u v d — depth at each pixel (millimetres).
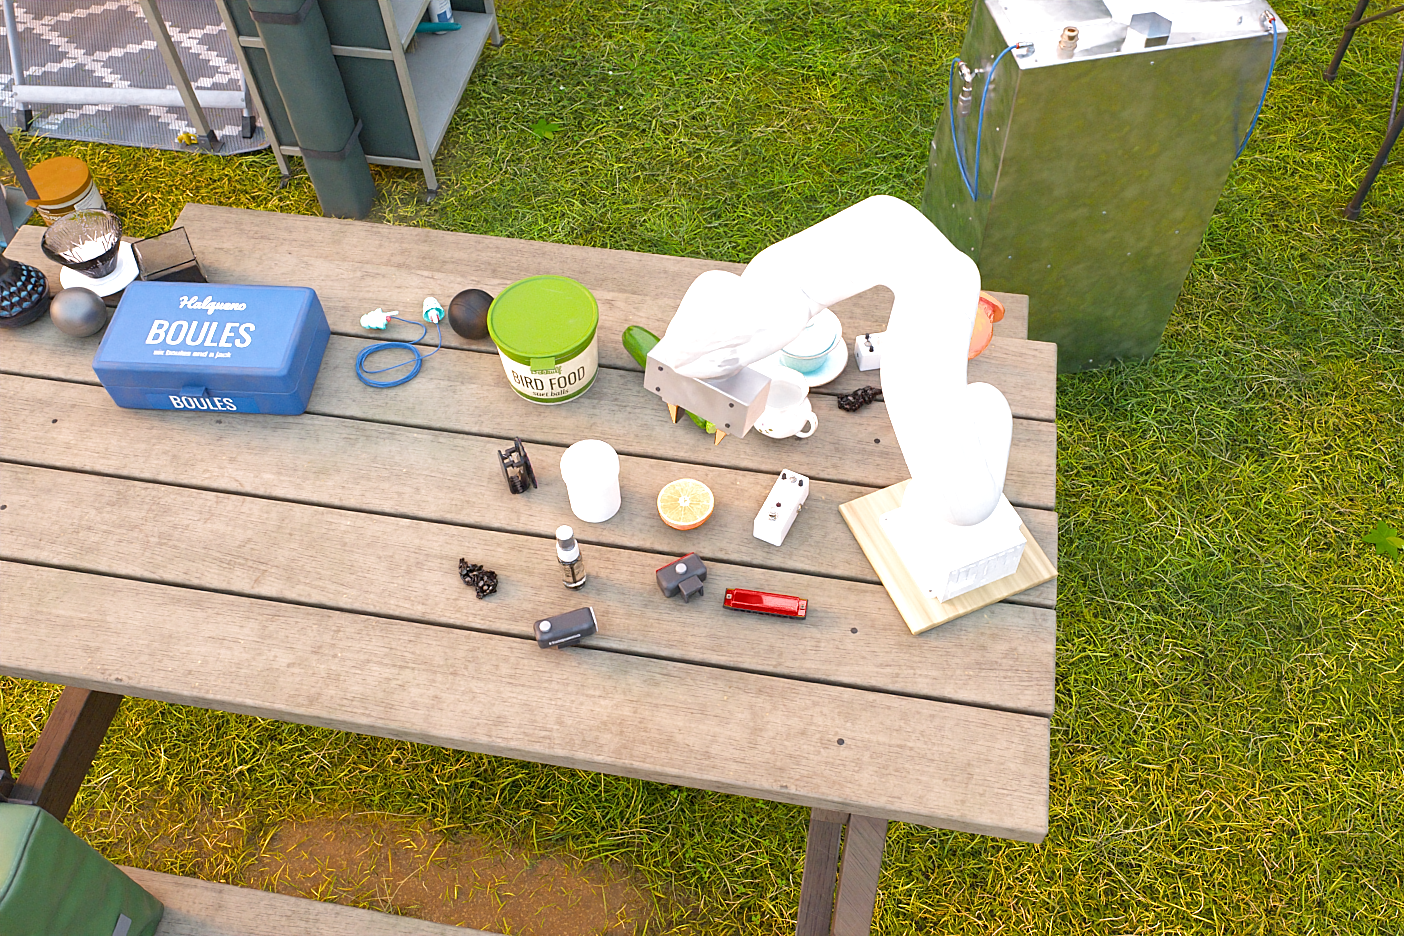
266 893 1657
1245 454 2541
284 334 1704
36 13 3541
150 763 2233
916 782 1413
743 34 3406
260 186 3105
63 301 1779
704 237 2962
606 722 1464
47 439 1726
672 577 1542
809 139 3156
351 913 1639
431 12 3210
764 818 2147
